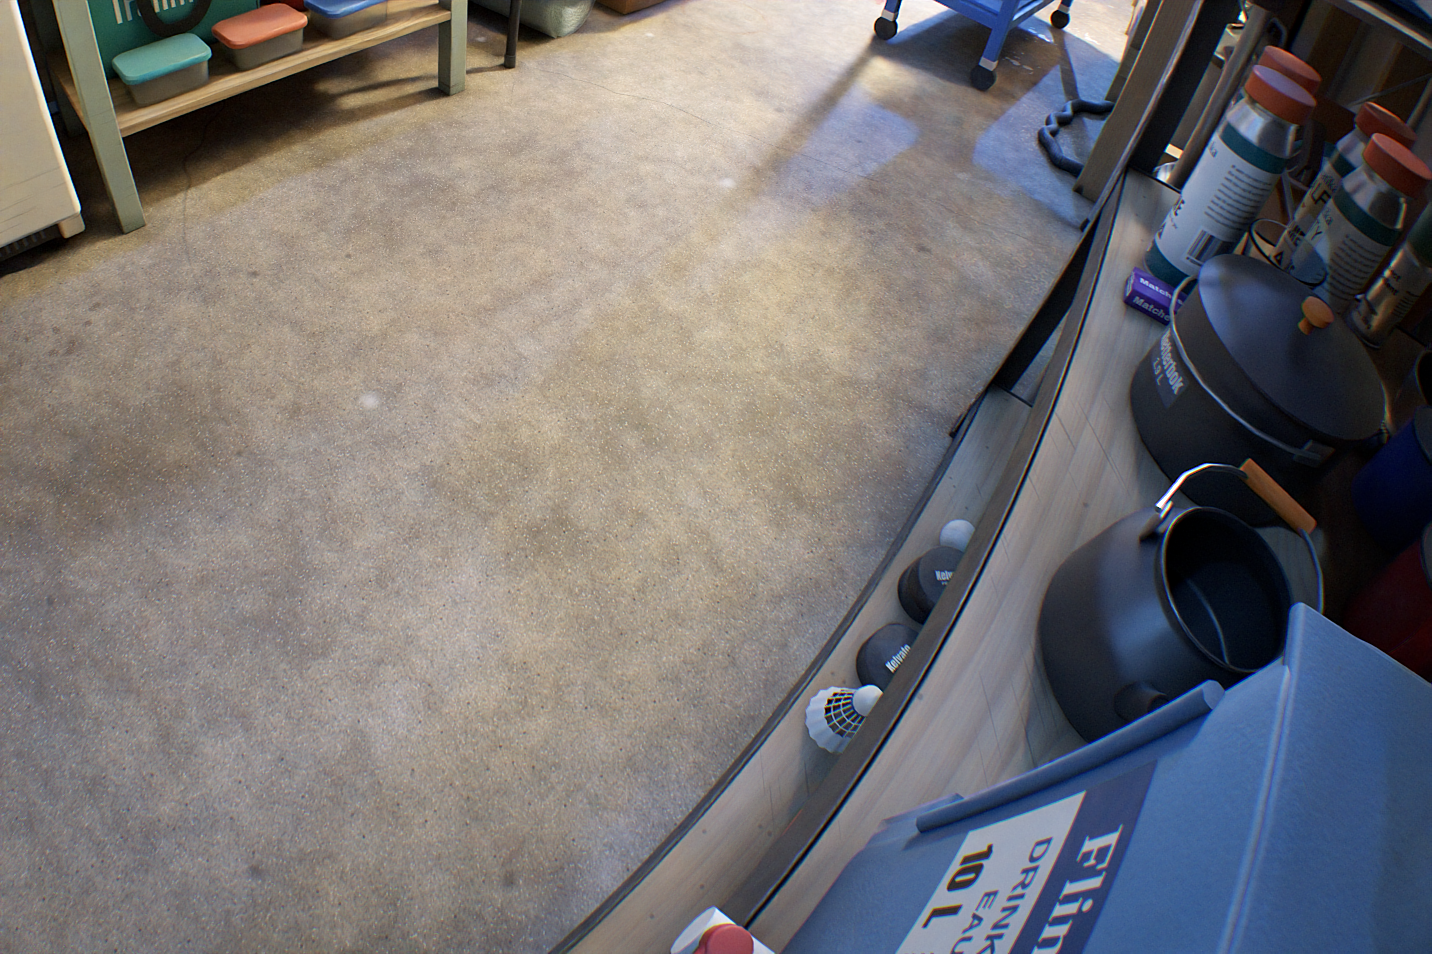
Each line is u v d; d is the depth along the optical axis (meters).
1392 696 0.061
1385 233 0.321
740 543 0.789
